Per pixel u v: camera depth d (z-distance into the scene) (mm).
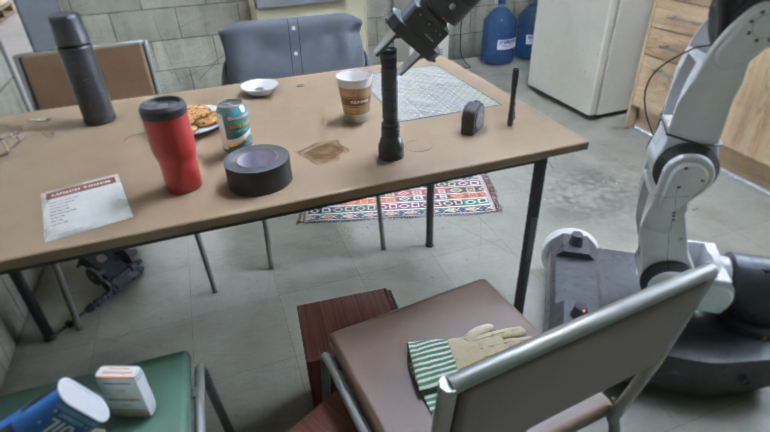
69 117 1341
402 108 1322
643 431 1330
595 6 2803
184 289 1866
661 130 1261
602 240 2045
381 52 944
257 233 2161
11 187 1019
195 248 2082
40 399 755
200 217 903
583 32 2933
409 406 895
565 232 1764
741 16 1018
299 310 1279
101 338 1670
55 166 1095
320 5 3369
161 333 1681
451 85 1461
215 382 1505
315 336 1202
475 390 520
